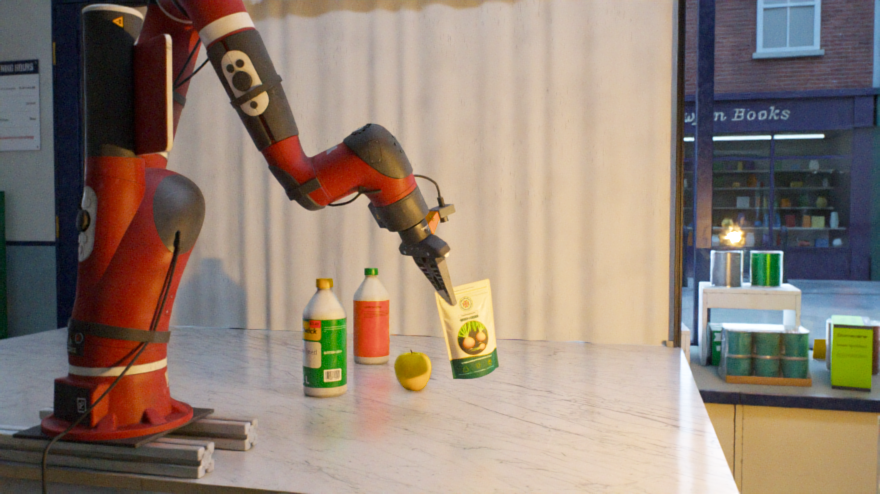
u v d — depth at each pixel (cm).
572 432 125.0
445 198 225.3
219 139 243.5
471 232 225.3
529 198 219.2
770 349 224.5
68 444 106.9
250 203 241.5
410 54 226.9
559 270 218.0
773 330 229.3
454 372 140.5
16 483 109.1
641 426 128.7
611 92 212.7
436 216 134.1
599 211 214.3
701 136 291.8
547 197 218.5
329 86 233.0
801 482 213.1
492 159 221.7
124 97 109.7
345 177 124.8
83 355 107.7
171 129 105.6
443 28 223.7
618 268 214.1
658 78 209.6
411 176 127.9
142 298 108.7
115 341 107.5
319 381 148.6
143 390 109.9
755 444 215.8
